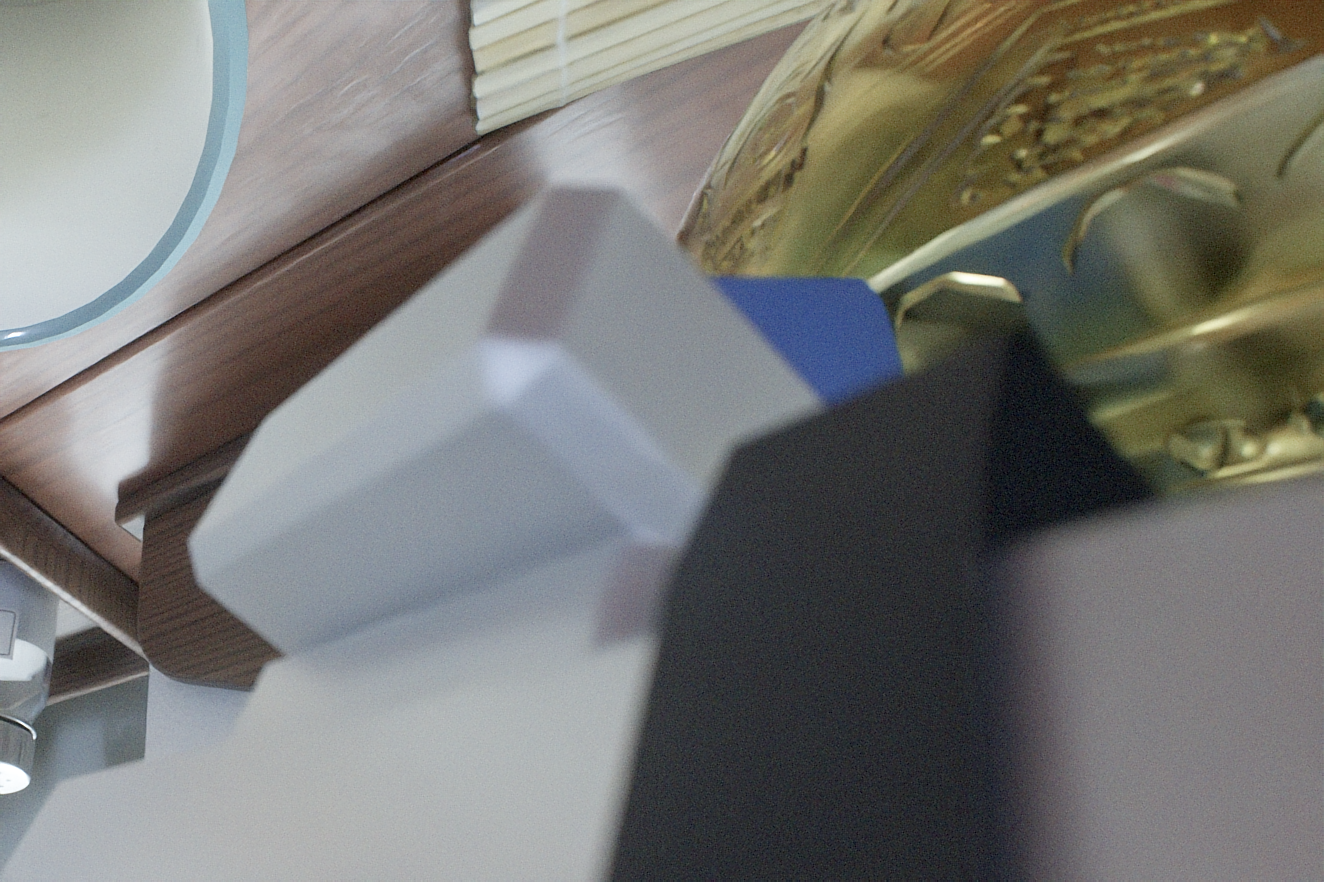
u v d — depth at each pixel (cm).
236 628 25.6
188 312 24.7
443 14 17.7
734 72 18.4
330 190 21.1
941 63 5.7
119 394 27.4
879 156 5.8
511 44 17.1
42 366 26.5
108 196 13.2
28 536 30.9
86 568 33.5
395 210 21.5
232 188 21.2
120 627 34.2
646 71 17.8
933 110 5.6
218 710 26.5
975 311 5.2
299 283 23.5
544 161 20.2
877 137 5.9
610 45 16.9
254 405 27.5
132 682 53.8
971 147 5.2
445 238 22.1
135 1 15.0
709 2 16.2
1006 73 5.2
